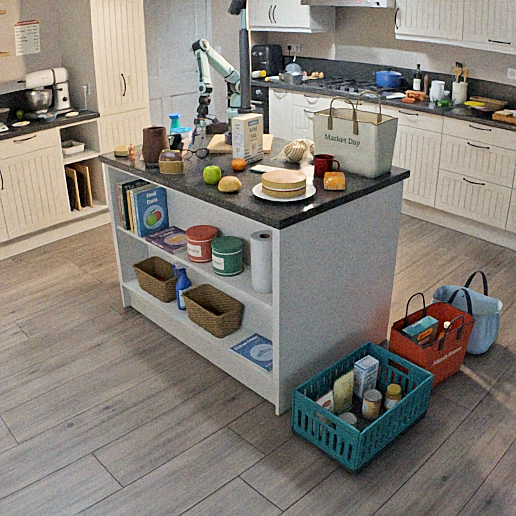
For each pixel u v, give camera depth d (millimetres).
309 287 2101
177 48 4739
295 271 2004
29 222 3657
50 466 1954
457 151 3696
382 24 4406
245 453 2052
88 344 2727
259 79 5062
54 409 2265
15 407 2261
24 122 3519
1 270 3500
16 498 1785
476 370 2469
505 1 3212
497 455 1960
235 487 1893
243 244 2279
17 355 2624
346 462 1937
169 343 2740
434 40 3763
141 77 3921
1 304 3088
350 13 4600
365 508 1783
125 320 2938
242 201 1991
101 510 1773
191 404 2319
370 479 1908
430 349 2194
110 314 2994
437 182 3908
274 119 4940
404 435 2110
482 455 1970
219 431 2166
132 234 2722
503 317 2881
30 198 3606
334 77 4892
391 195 2324
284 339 2095
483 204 3679
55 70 3653
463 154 3668
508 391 2311
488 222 3692
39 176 3603
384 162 2244
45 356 2624
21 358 2602
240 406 2306
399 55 4399
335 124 2233
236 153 2408
